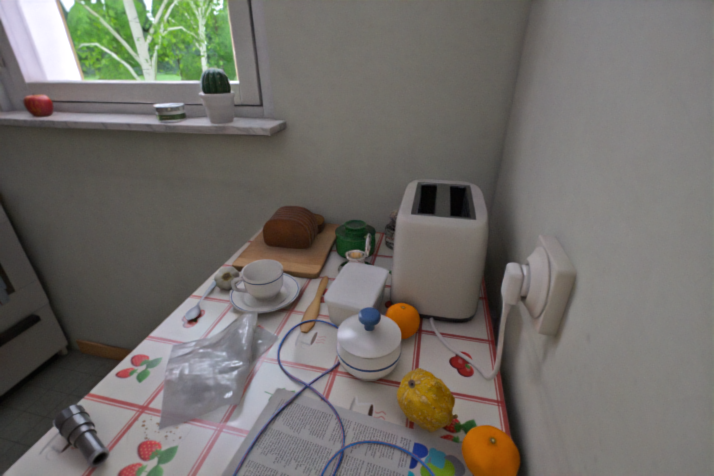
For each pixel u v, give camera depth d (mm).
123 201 1136
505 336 603
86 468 413
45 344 1427
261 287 645
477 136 800
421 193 726
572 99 408
